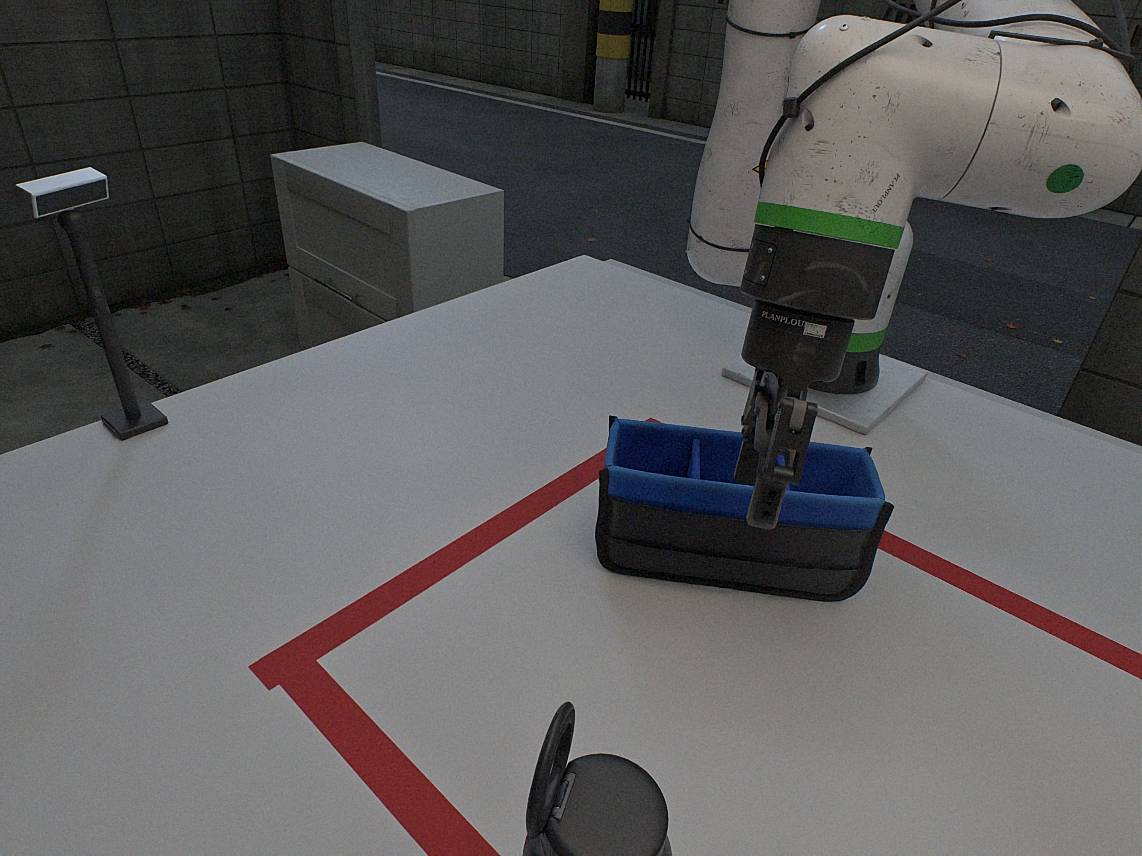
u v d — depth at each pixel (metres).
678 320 1.344
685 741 0.626
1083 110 0.458
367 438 0.977
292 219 2.498
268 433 0.974
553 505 0.880
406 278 2.133
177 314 3.136
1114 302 1.690
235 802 0.561
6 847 0.525
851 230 0.494
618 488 0.732
